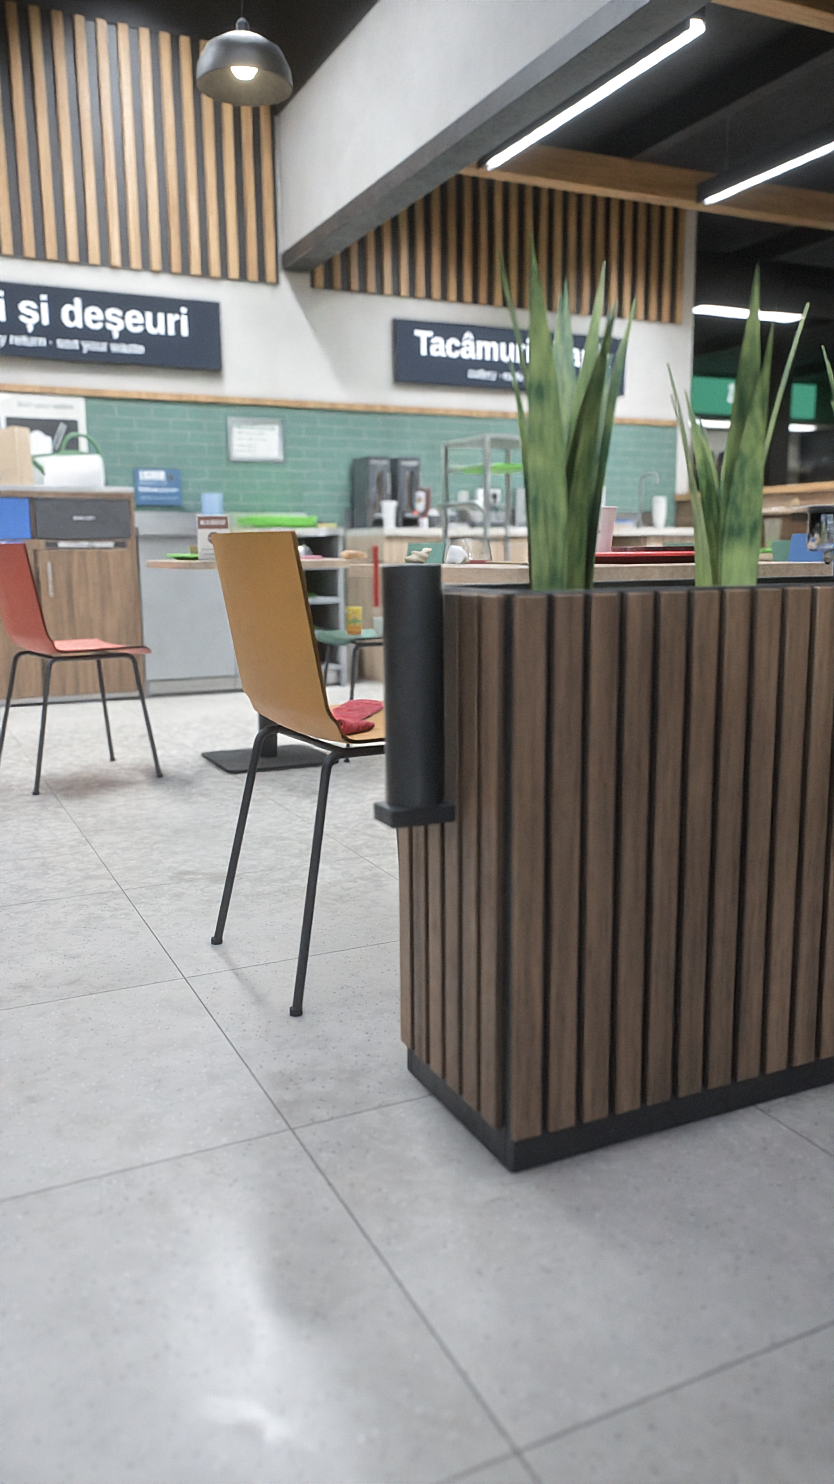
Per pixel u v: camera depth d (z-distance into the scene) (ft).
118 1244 4.093
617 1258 3.986
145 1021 6.025
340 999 6.295
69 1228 4.193
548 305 23.711
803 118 21.513
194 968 6.785
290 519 20.631
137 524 20.675
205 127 20.064
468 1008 4.673
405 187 16.412
